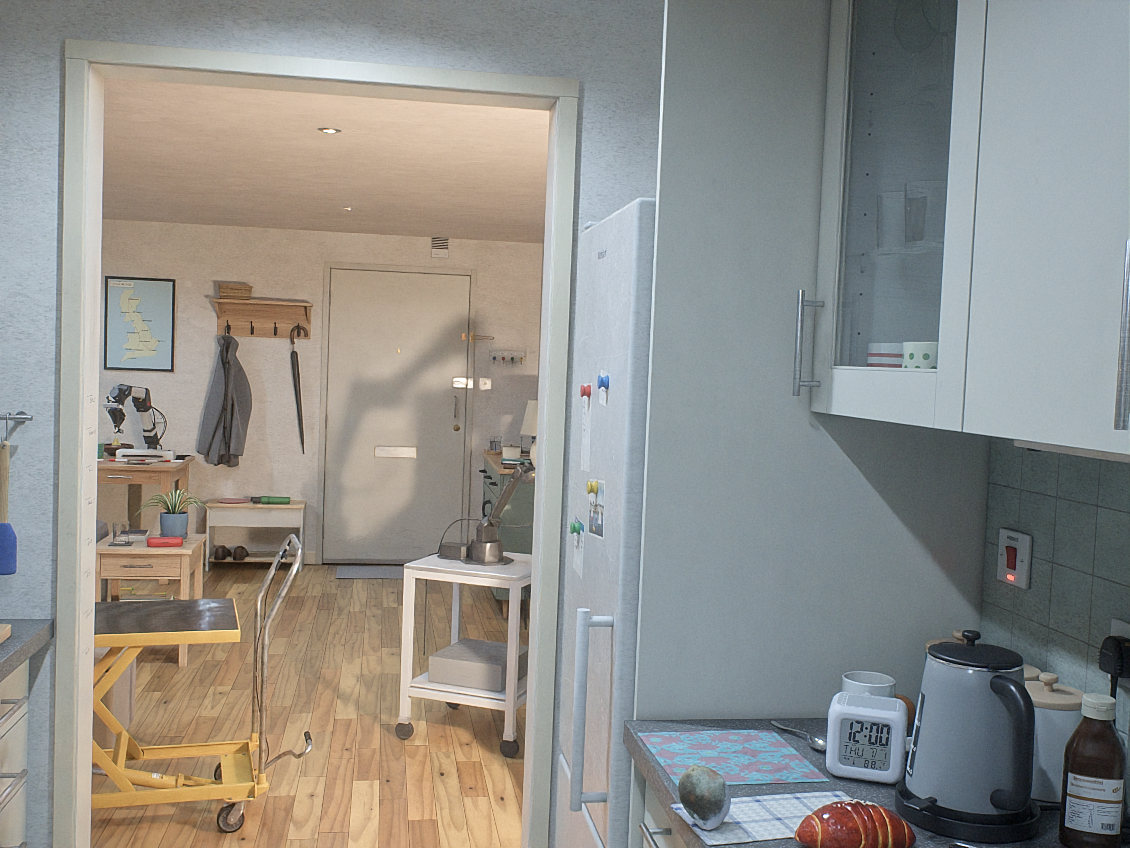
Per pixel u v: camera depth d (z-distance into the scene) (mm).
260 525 7572
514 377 8066
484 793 3893
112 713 4025
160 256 7643
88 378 2381
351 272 7846
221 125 4202
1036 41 1239
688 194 1814
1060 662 1705
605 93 2485
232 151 4753
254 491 7829
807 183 1844
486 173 5061
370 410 7921
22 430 2336
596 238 2171
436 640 5951
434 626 6255
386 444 7952
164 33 2335
